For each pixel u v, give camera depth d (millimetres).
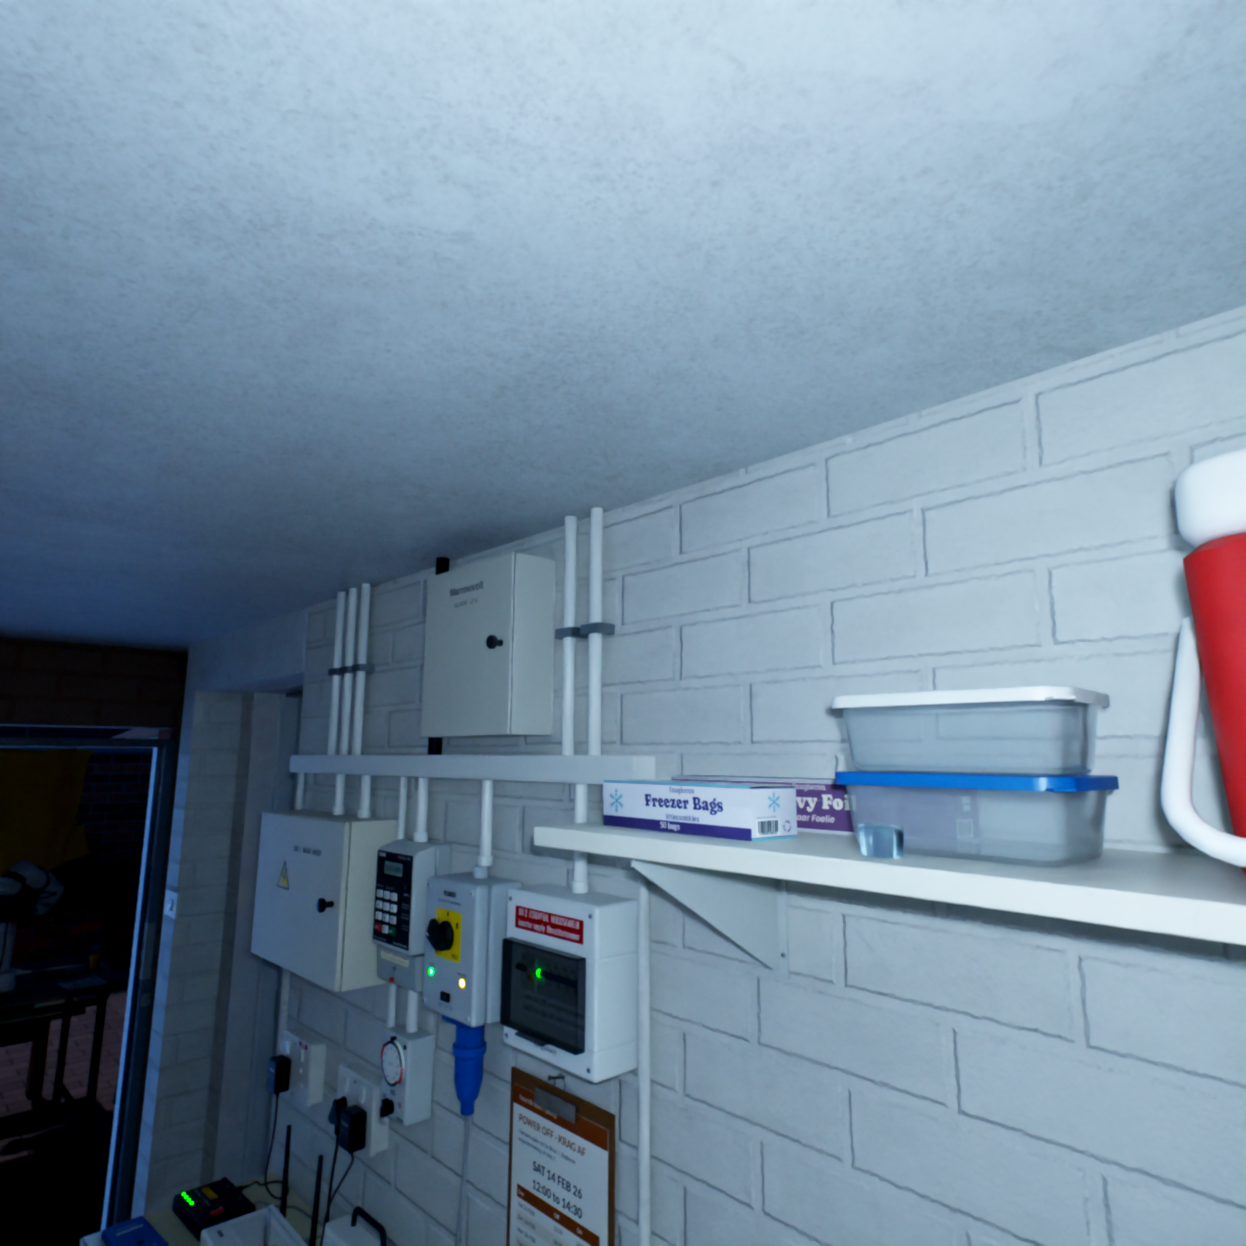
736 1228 938
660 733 1111
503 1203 1242
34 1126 4080
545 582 1305
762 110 477
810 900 913
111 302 684
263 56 444
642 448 991
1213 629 473
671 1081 1030
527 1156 1198
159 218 577
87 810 7288
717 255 612
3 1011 4265
